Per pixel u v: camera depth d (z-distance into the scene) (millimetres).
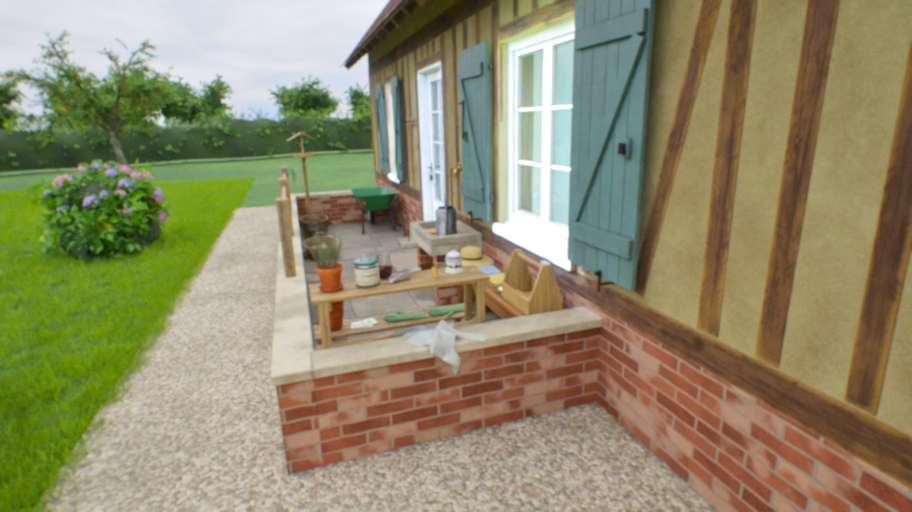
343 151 25249
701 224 1889
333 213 7691
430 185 5876
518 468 2219
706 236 1866
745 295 1734
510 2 3210
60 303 4552
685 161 1932
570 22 2700
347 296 2302
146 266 5562
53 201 5919
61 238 6206
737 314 1775
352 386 2228
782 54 1514
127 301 4621
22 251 6561
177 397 2896
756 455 1754
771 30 1539
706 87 1798
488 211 3769
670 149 1996
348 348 2320
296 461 2225
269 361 3307
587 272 2673
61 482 2221
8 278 5421
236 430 2565
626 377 2436
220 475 2236
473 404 2465
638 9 1963
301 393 2157
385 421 2325
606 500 2019
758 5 1571
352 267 5404
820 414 1515
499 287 3217
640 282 2262
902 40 1219
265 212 9030
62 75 13389
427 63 5143
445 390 2393
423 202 5939
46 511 2049
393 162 7629
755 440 1751
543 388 2585
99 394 2950
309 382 2157
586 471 2188
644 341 2275
